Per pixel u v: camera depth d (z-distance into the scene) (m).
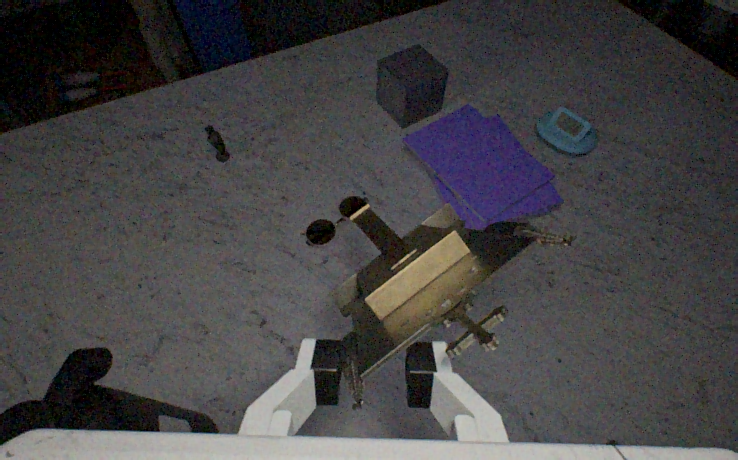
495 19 0.999
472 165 0.698
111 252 0.652
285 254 0.648
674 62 0.904
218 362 0.558
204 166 0.748
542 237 0.137
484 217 0.640
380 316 0.169
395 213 0.689
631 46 0.937
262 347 0.568
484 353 0.562
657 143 0.773
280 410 0.115
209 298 0.608
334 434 0.509
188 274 0.630
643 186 0.717
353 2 1.454
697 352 0.561
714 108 0.824
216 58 1.190
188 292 0.614
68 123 0.811
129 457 0.094
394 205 0.698
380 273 0.193
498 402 0.528
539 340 0.571
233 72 0.895
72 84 1.552
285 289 0.615
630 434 0.507
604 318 0.588
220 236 0.667
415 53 0.765
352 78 0.881
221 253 0.650
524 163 0.700
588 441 0.503
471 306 0.127
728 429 0.510
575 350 0.564
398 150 0.767
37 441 0.098
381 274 0.189
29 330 0.583
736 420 0.515
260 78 0.883
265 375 0.548
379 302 0.169
